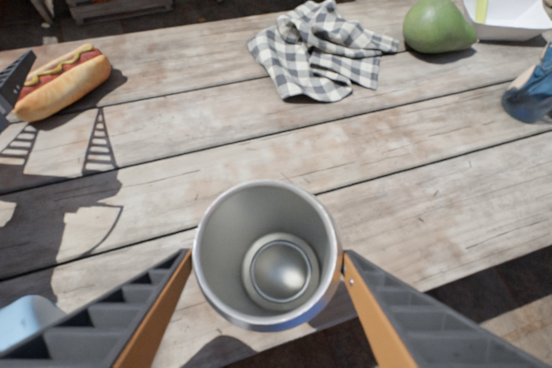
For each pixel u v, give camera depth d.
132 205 0.461
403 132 0.559
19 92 0.384
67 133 0.503
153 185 0.477
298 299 0.291
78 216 0.447
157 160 0.504
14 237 0.428
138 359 0.094
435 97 0.608
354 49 0.627
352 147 0.537
